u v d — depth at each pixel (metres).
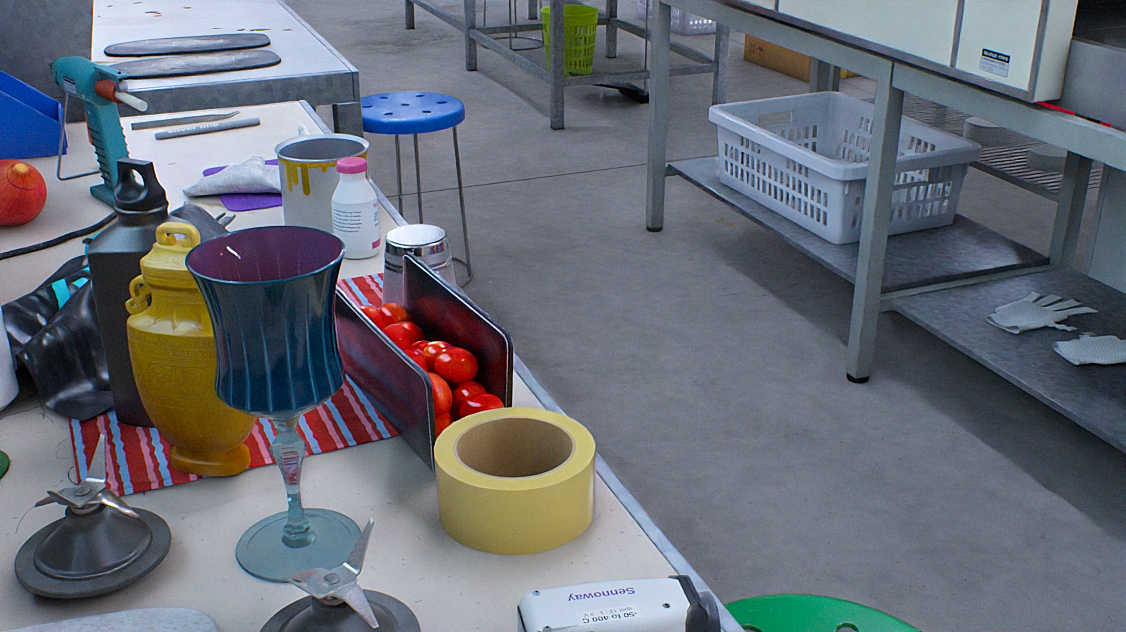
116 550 0.709
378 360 0.869
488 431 0.806
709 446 2.340
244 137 1.605
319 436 0.877
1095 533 2.068
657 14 3.170
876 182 2.388
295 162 1.227
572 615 0.629
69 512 0.708
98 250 0.836
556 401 2.510
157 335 0.777
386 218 1.311
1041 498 2.168
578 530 0.762
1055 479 2.226
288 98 1.851
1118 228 2.658
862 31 2.319
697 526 2.092
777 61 5.235
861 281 2.491
